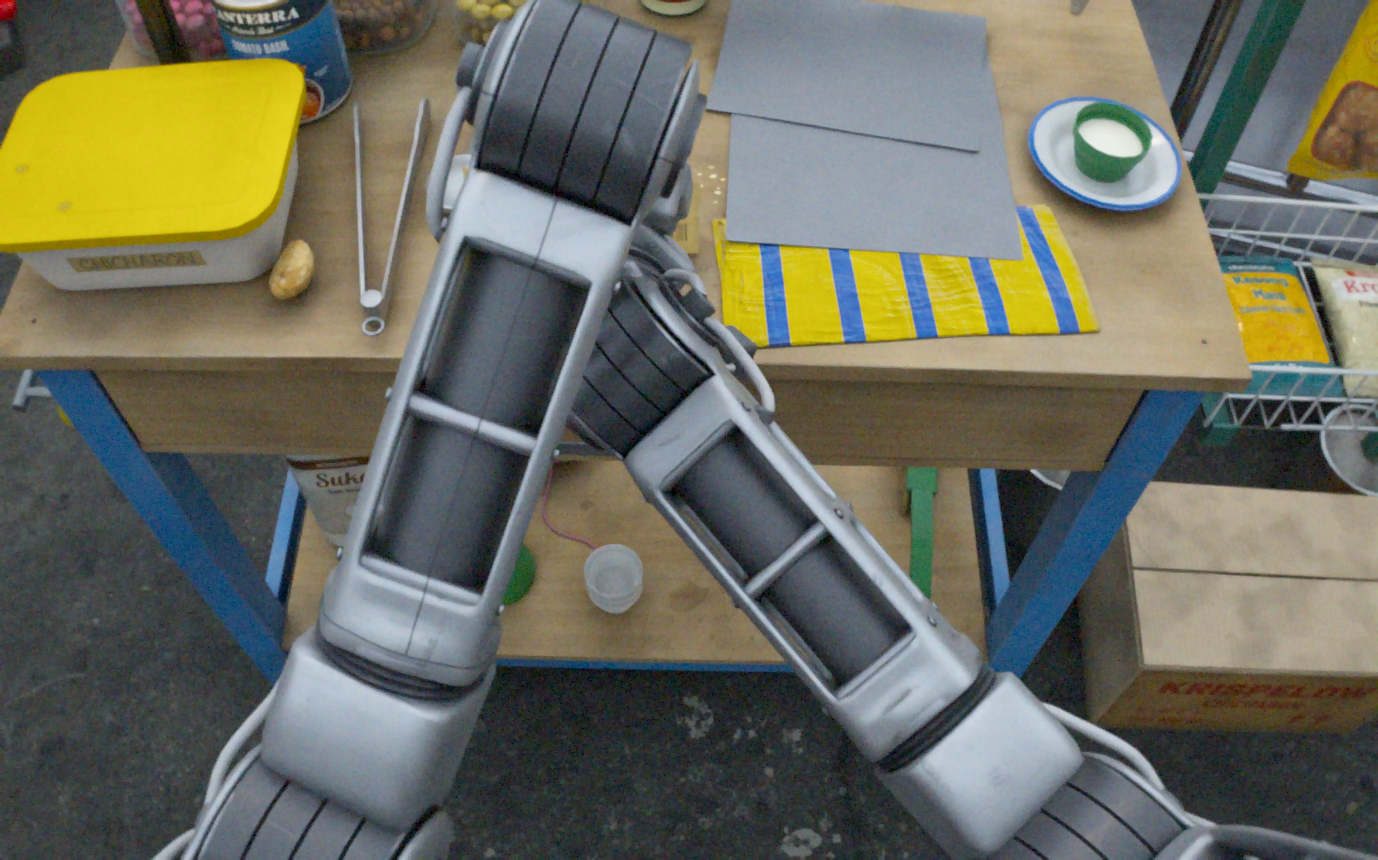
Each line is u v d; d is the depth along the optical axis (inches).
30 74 79.05
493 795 53.07
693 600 49.81
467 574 16.65
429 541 16.25
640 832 52.34
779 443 20.27
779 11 35.66
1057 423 33.23
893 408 32.72
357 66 35.78
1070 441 34.02
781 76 35.62
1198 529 52.08
